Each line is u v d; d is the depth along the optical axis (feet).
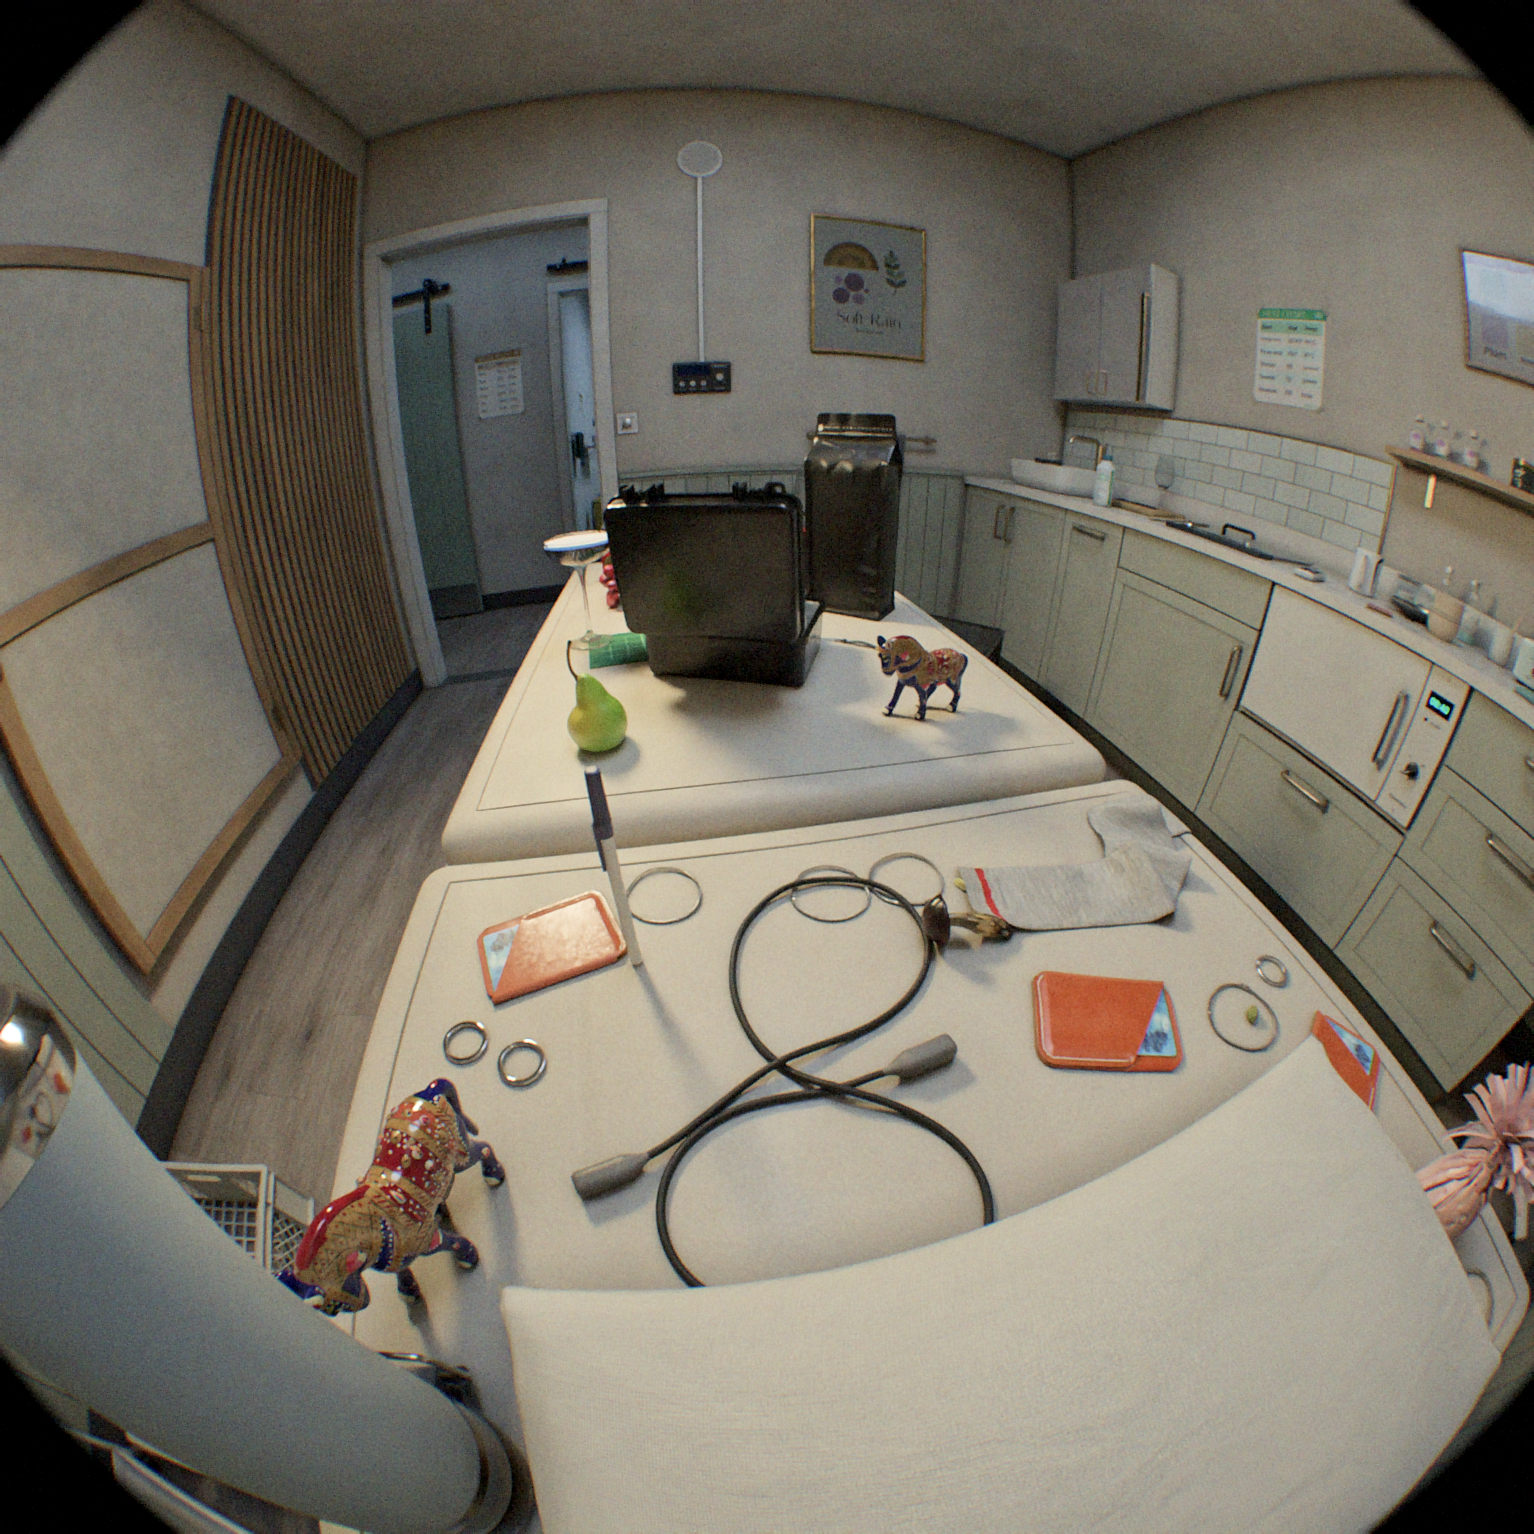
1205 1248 0.386
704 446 7.324
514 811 1.634
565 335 11.303
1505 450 1.646
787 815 1.712
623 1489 0.240
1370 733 2.744
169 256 1.661
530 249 8.086
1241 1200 0.431
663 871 1.411
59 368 1.061
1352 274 2.433
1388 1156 0.394
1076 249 6.225
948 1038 0.938
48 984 1.331
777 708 2.165
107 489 1.883
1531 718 1.380
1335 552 3.928
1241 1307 0.293
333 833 5.055
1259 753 3.874
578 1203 0.709
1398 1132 0.553
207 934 3.046
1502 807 1.641
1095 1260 0.426
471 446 9.972
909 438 7.550
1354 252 2.255
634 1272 0.619
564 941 1.176
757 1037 0.991
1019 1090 0.873
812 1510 0.209
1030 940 1.180
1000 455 8.072
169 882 2.632
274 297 3.285
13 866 1.239
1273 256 3.248
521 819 1.611
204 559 3.123
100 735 2.066
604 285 5.847
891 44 3.286
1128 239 5.177
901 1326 0.406
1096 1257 0.430
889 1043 0.986
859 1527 0.185
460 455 10.007
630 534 1.876
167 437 2.384
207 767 3.232
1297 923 3.613
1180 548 4.455
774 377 6.979
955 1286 0.448
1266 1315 0.268
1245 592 3.802
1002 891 1.310
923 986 1.097
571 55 3.202
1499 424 1.606
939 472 8.025
